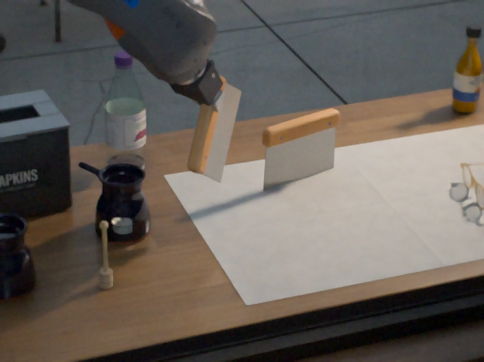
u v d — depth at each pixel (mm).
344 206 2113
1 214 1868
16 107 2058
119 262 1953
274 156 2130
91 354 1753
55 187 2048
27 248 1863
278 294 1888
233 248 1993
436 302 3109
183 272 1933
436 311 3076
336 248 2001
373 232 2045
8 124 2002
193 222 2058
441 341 3041
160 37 1627
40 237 2009
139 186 1972
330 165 2219
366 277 1933
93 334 1793
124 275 1922
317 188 2163
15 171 2002
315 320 1868
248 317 1837
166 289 1893
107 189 1966
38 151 2004
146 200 2006
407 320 3041
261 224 2057
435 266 1964
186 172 2199
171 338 1789
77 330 1800
